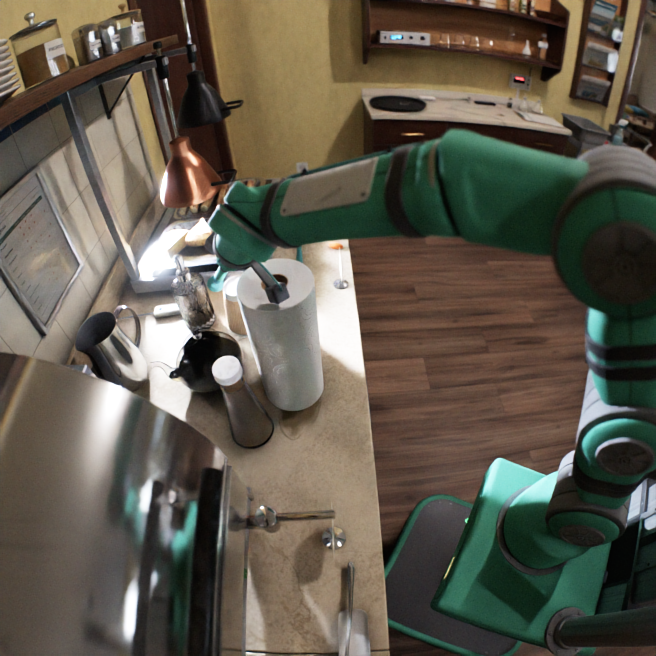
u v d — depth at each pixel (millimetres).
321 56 2062
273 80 2178
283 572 532
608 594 406
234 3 1751
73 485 248
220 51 1993
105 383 318
